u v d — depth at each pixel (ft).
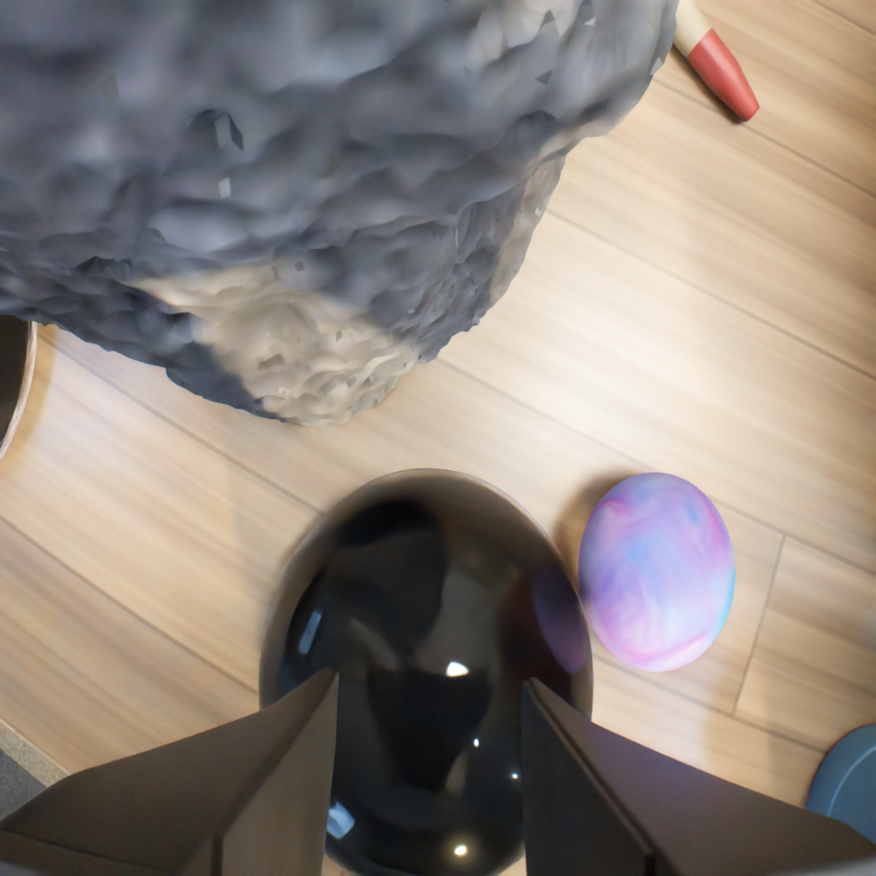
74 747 0.549
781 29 0.676
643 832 0.208
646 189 0.645
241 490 0.597
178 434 0.608
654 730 0.545
